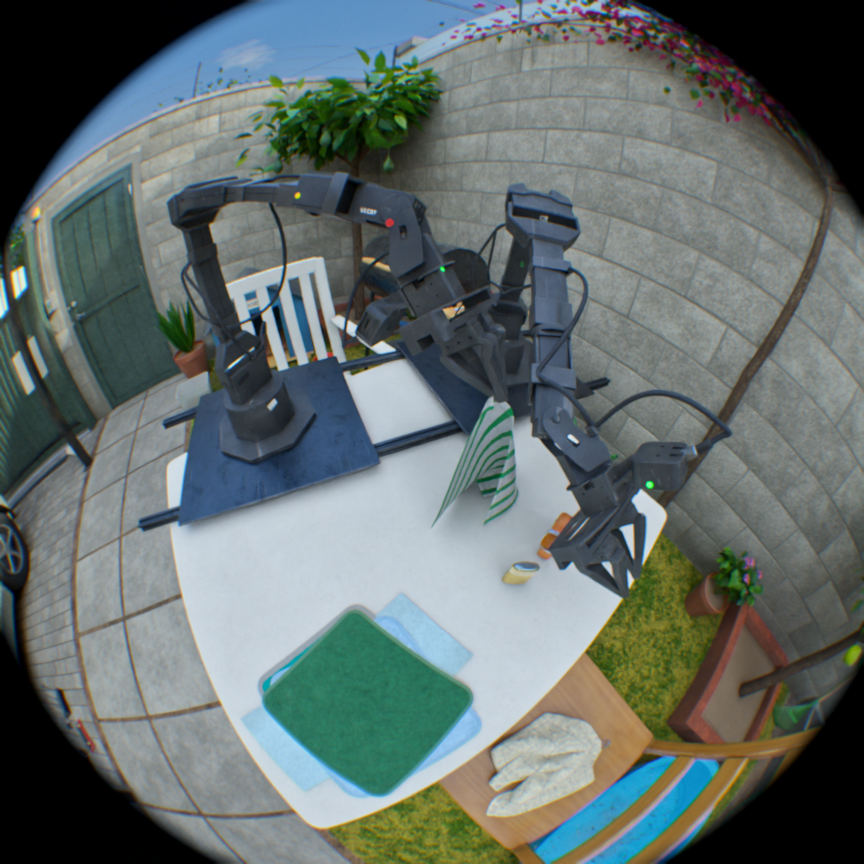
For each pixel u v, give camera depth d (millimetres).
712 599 762
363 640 293
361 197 199
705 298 680
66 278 601
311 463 460
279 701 217
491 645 307
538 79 567
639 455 210
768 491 639
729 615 755
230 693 211
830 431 339
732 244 483
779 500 592
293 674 248
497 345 274
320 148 1208
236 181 201
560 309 290
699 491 953
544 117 722
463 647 302
